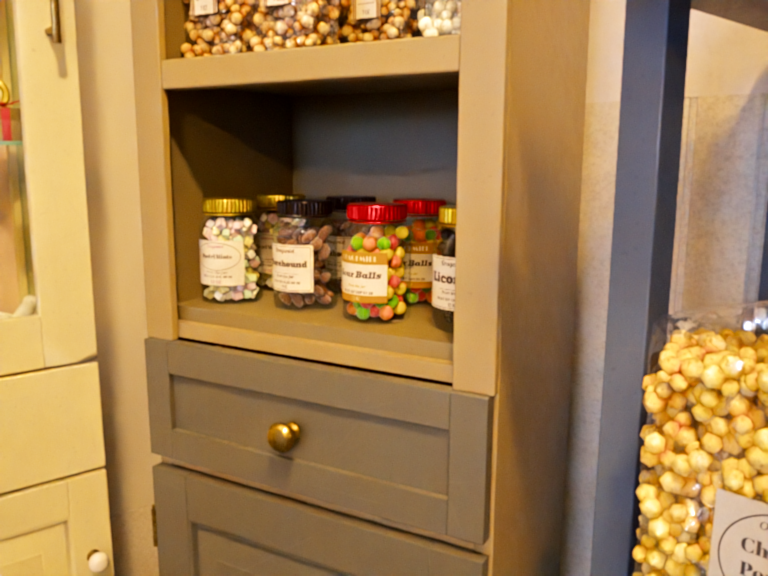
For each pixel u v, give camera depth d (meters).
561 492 0.972
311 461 0.812
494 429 0.707
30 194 0.999
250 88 0.969
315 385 0.782
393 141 1.025
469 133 0.659
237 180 1.007
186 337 0.895
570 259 0.897
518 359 0.744
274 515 0.842
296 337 0.827
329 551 0.809
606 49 0.905
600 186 0.934
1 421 1.014
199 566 0.932
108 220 1.429
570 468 1.022
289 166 1.110
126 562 1.541
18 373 1.036
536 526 0.872
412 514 0.746
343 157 1.070
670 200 0.538
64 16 0.995
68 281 1.049
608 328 0.565
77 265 1.055
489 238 0.666
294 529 0.830
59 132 1.012
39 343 1.034
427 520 0.738
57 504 1.083
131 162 1.443
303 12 0.798
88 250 1.062
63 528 1.102
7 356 1.008
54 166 1.014
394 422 0.749
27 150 0.988
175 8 0.877
